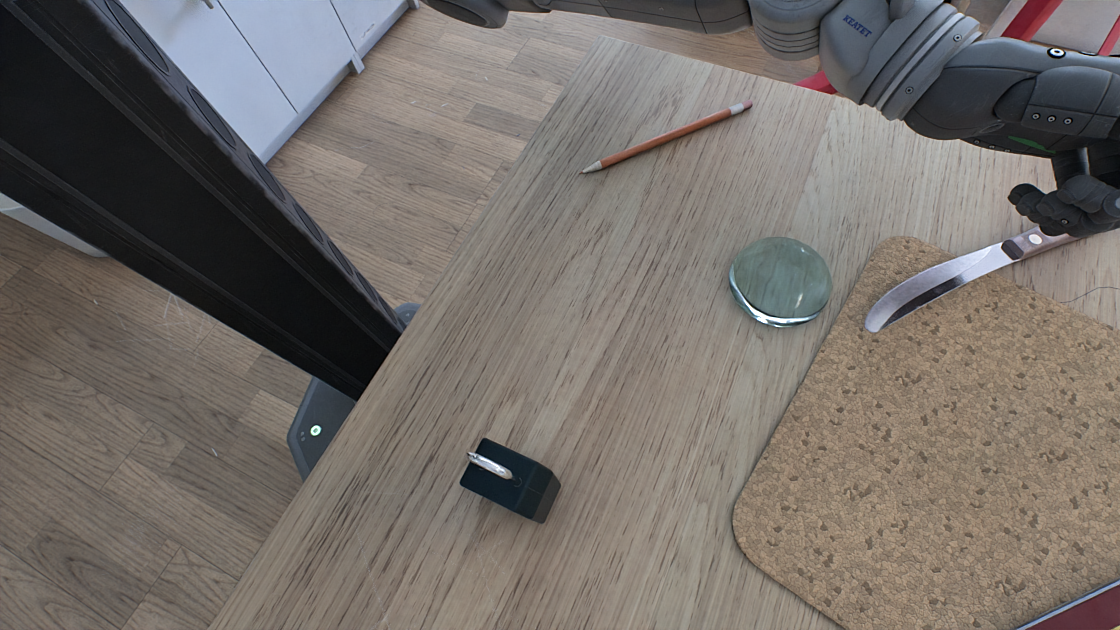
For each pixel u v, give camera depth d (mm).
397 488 301
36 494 1214
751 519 282
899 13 264
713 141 405
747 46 1760
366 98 1745
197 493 1196
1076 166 287
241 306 626
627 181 392
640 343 333
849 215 368
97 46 366
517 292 354
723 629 262
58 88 371
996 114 265
